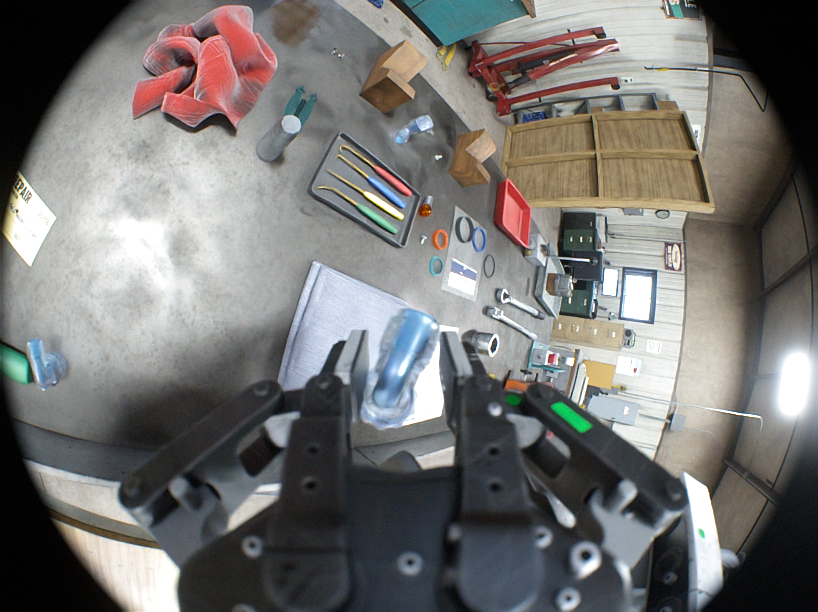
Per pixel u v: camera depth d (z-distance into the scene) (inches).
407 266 19.06
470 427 2.21
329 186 13.67
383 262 17.42
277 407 2.75
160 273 8.24
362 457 16.09
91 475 3.94
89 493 15.70
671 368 122.27
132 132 5.72
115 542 4.78
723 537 39.11
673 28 25.93
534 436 2.86
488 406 2.74
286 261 12.72
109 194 5.76
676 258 130.25
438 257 21.26
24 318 2.93
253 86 9.19
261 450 2.80
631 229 156.83
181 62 5.79
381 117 15.42
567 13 45.03
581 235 157.25
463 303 24.92
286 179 11.93
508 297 29.17
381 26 47.21
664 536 2.07
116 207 6.16
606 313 162.58
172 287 8.73
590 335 145.26
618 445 1.99
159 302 8.34
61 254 4.40
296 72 10.59
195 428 2.06
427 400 22.69
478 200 25.03
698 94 42.86
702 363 109.09
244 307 11.40
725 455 78.29
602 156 72.18
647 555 2.11
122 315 7.04
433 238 20.66
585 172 77.41
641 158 62.94
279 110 10.67
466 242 23.25
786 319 48.71
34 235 3.02
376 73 13.10
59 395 4.32
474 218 24.78
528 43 55.37
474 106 81.29
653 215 134.07
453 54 69.25
